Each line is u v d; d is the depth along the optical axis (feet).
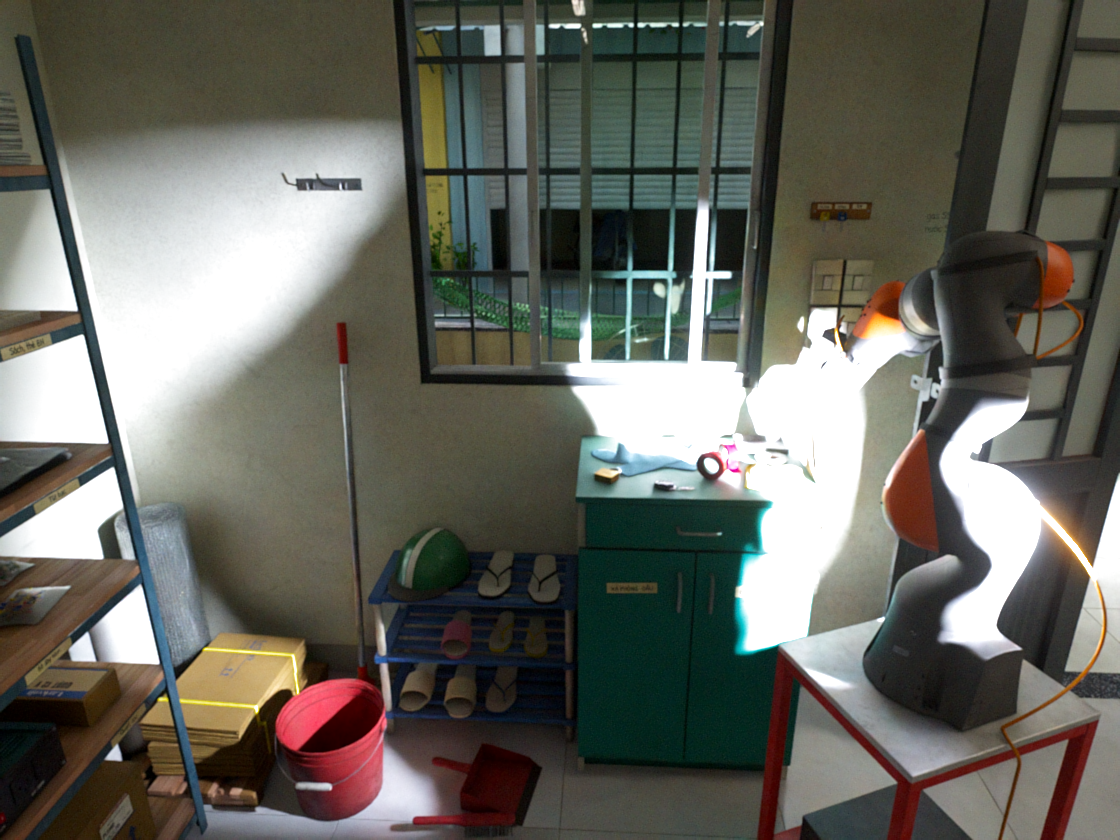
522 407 7.231
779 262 6.611
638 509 5.989
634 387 7.092
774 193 6.446
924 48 5.969
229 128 6.508
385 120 6.406
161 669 5.829
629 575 6.203
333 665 8.432
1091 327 6.281
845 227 6.475
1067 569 7.154
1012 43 5.279
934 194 6.339
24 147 6.218
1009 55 5.304
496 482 7.525
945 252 4.221
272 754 7.035
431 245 27.343
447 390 7.219
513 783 6.903
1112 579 10.172
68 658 6.229
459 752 7.284
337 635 8.294
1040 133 5.654
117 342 7.258
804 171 6.340
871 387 6.949
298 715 6.835
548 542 7.725
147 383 7.388
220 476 7.696
